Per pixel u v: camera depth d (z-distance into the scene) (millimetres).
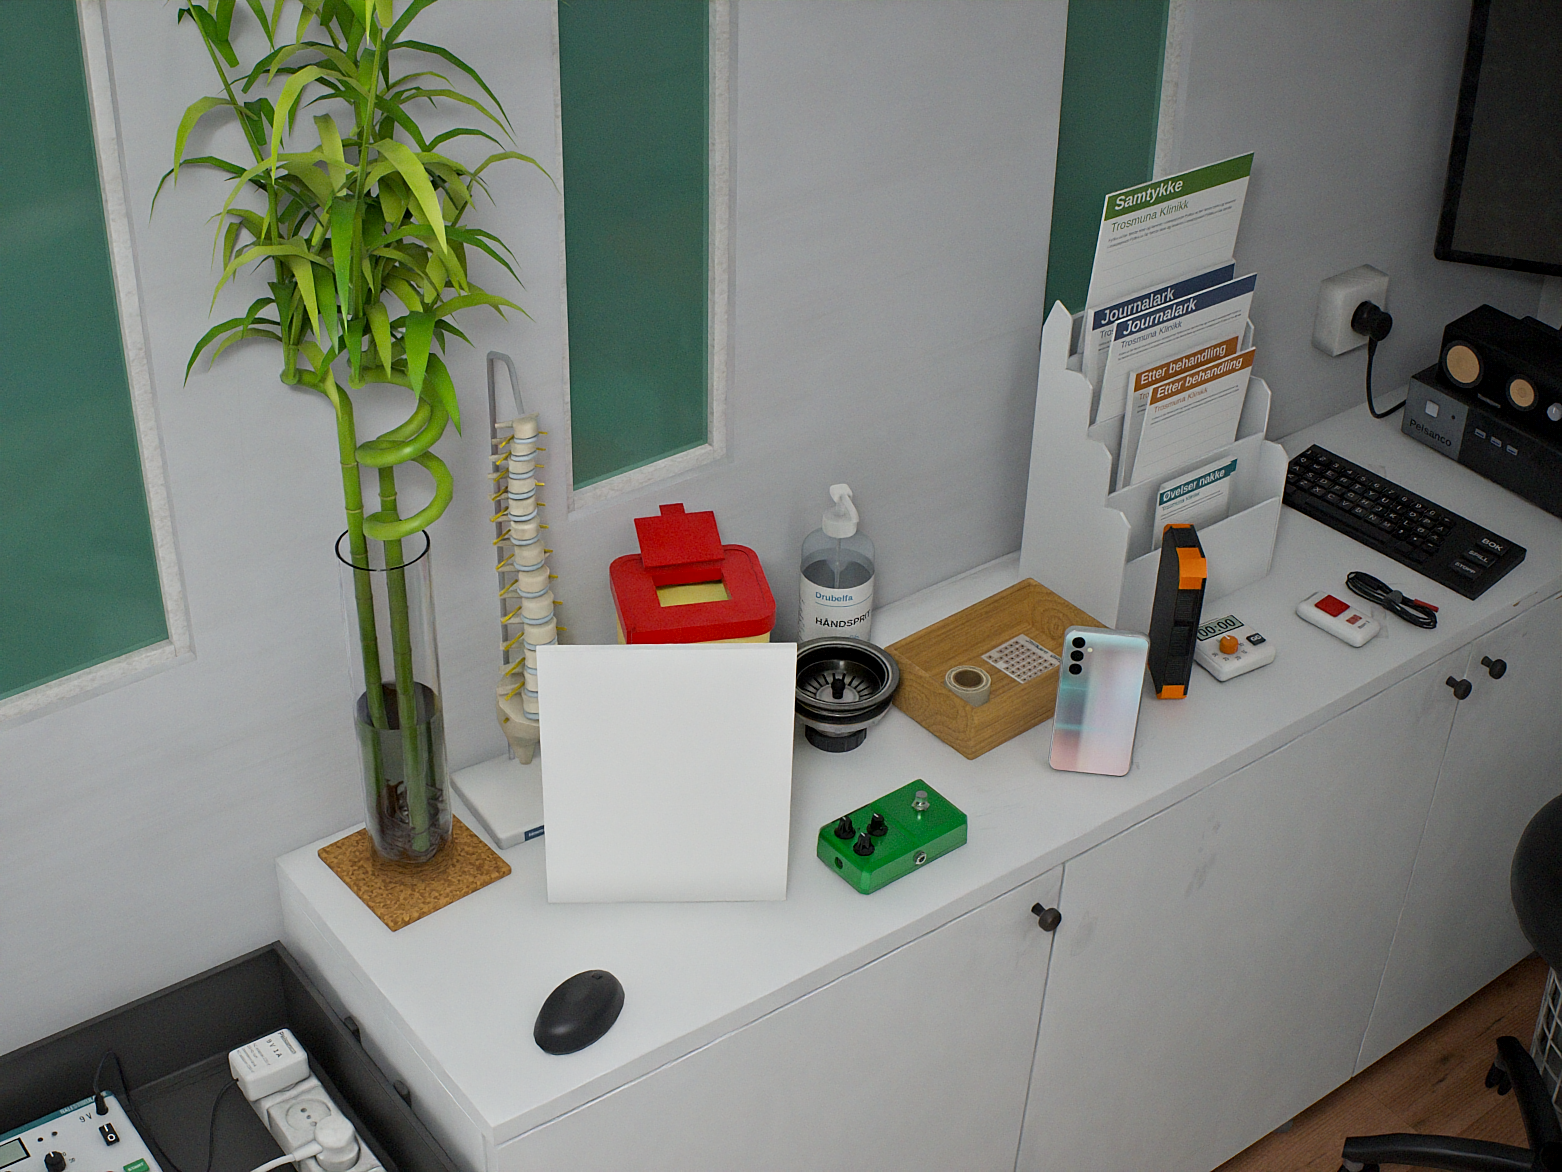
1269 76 2186
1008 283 2121
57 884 1842
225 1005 1990
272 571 1806
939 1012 1975
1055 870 1964
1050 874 1962
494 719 2031
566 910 1898
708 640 1894
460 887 1911
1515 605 2238
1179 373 2116
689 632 1886
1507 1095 2785
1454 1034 2884
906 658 2116
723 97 1831
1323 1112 2785
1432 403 2445
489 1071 1746
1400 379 2602
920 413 2144
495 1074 1744
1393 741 2223
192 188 1587
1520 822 2532
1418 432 2483
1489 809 2457
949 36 1918
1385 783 2260
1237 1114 2470
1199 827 2074
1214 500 2184
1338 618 2184
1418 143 2389
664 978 1827
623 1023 1786
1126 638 1928
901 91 1920
